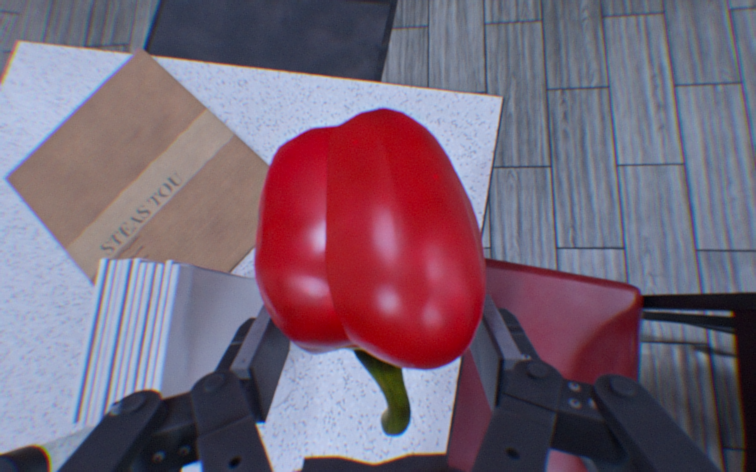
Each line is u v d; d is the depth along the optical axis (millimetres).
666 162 1083
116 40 1395
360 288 89
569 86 1160
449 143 377
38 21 1456
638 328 577
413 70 1231
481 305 94
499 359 105
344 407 341
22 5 1481
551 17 1211
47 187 417
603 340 575
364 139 105
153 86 427
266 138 402
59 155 423
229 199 389
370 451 331
